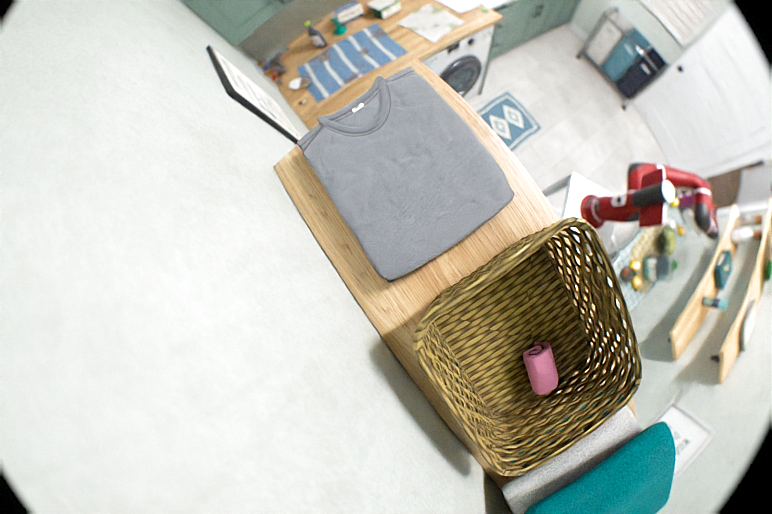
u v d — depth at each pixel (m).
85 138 0.081
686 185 0.488
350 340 0.274
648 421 0.401
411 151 0.316
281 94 1.299
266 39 1.199
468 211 0.295
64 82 0.055
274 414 0.124
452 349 0.323
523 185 0.310
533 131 1.863
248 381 0.126
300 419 0.138
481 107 1.983
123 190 0.108
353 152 0.333
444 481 0.203
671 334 0.498
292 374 0.163
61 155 0.060
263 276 0.211
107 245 0.084
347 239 0.367
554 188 1.331
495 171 0.283
